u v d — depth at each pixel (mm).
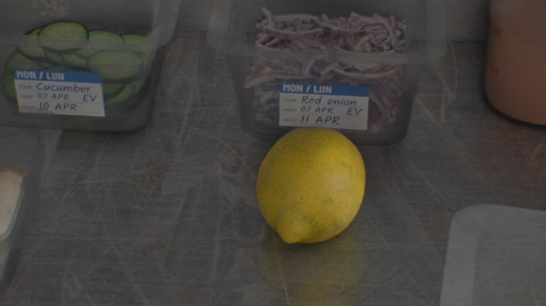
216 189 1092
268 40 1160
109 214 1069
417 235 1052
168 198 1084
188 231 1054
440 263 1028
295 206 1000
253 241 1046
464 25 1244
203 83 1201
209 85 1199
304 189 1000
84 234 1051
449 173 1108
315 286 1009
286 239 1003
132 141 1139
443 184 1098
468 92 1192
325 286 1009
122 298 999
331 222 1009
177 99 1183
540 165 1116
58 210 1073
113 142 1138
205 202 1080
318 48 1148
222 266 1025
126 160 1120
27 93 1116
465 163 1118
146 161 1119
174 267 1024
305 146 1018
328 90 1089
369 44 1147
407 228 1058
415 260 1030
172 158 1122
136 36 1208
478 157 1124
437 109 1173
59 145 1134
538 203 1081
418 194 1088
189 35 1258
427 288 1008
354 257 1033
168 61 1226
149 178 1102
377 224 1061
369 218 1066
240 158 1122
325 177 1003
